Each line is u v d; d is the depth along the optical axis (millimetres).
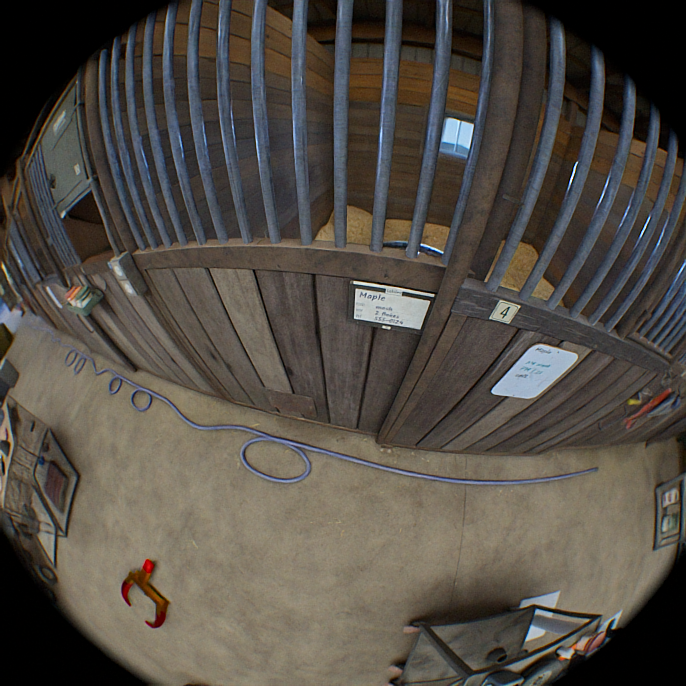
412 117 2104
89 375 1547
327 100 1749
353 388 992
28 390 1154
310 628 636
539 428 896
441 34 97
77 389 1411
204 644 378
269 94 902
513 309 436
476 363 616
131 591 461
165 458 1219
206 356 1062
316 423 1460
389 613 715
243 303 698
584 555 643
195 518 1005
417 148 2482
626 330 351
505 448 1177
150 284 691
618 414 775
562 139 1456
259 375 1084
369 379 906
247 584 790
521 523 991
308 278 582
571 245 2062
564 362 511
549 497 1065
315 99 1495
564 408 717
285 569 890
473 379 679
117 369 1640
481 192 281
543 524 945
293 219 2021
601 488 971
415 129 2248
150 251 560
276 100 1005
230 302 705
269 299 666
